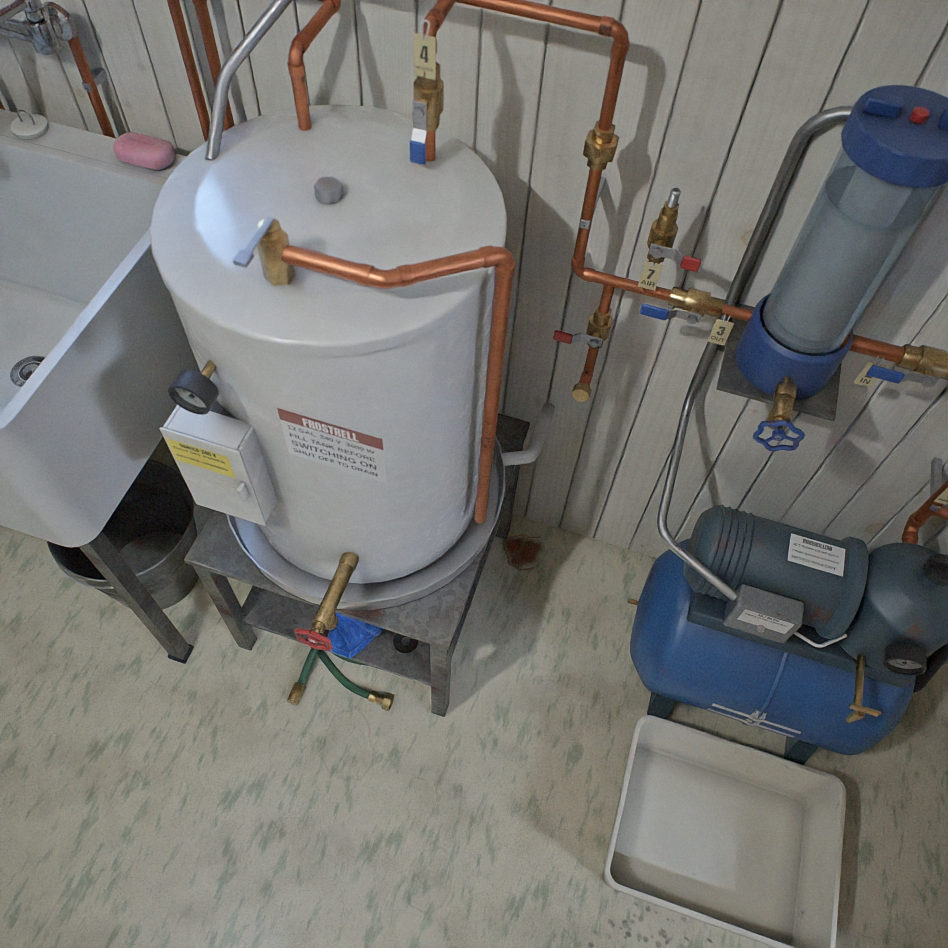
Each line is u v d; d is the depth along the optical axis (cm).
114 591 161.5
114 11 114.2
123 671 169.0
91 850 151.0
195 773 158.9
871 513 150.3
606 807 158.4
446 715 166.7
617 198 112.8
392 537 121.7
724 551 128.5
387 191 93.6
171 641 162.3
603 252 121.2
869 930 148.8
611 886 139.6
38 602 176.3
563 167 111.6
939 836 157.8
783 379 107.6
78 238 136.4
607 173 110.1
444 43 102.5
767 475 151.0
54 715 163.7
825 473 145.4
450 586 136.2
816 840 151.7
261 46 111.2
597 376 143.8
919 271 107.2
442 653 135.4
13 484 107.5
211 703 166.2
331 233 89.6
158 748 161.1
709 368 133.9
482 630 176.7
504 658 173.5
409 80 108.3
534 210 119.0
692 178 106.8
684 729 153.5
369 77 109.8
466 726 165.6
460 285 88.2
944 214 99.9
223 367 92.8
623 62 88.2
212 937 144.4
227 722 164.3
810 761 164.5
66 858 150.2
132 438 127.8
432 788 159.0
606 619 179.1
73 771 158.2
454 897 149.1
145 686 167.5
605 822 156.9
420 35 84.0
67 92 129.2
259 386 92.0
